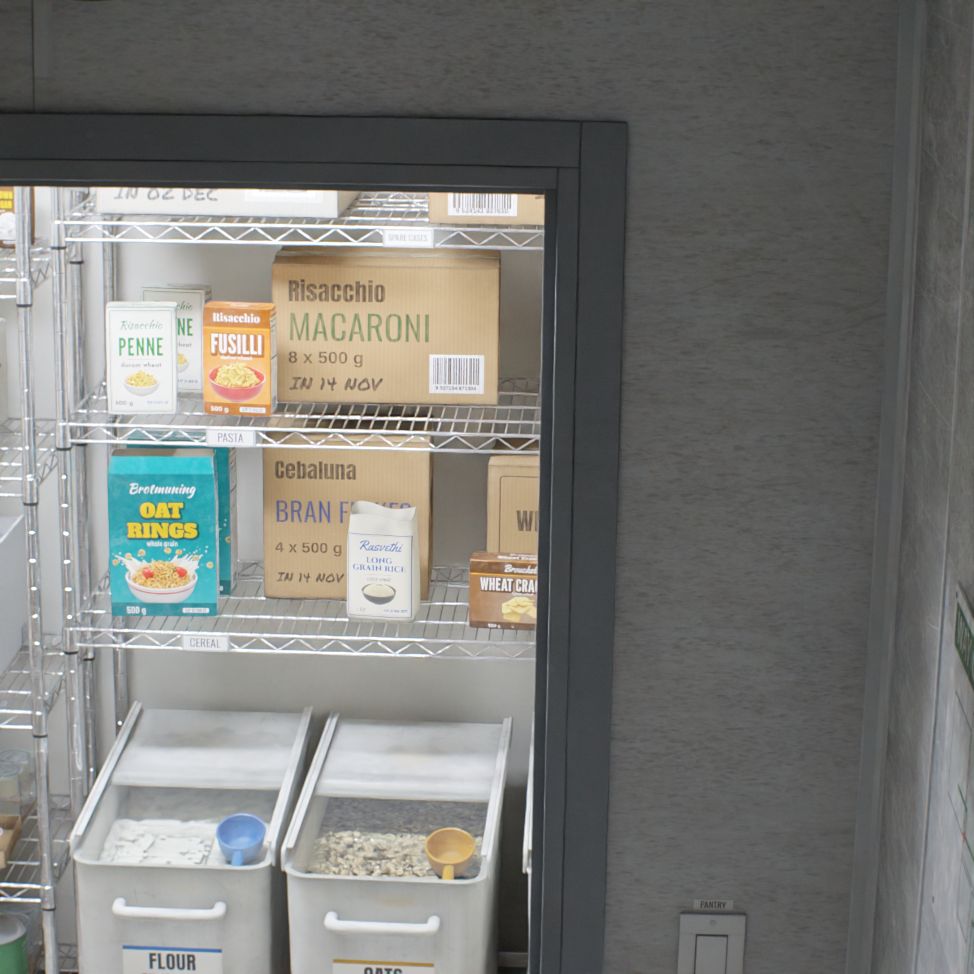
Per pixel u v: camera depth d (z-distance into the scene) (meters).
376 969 4.121
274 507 4.477
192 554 4.376
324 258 4.402
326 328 4.377
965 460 2.052
